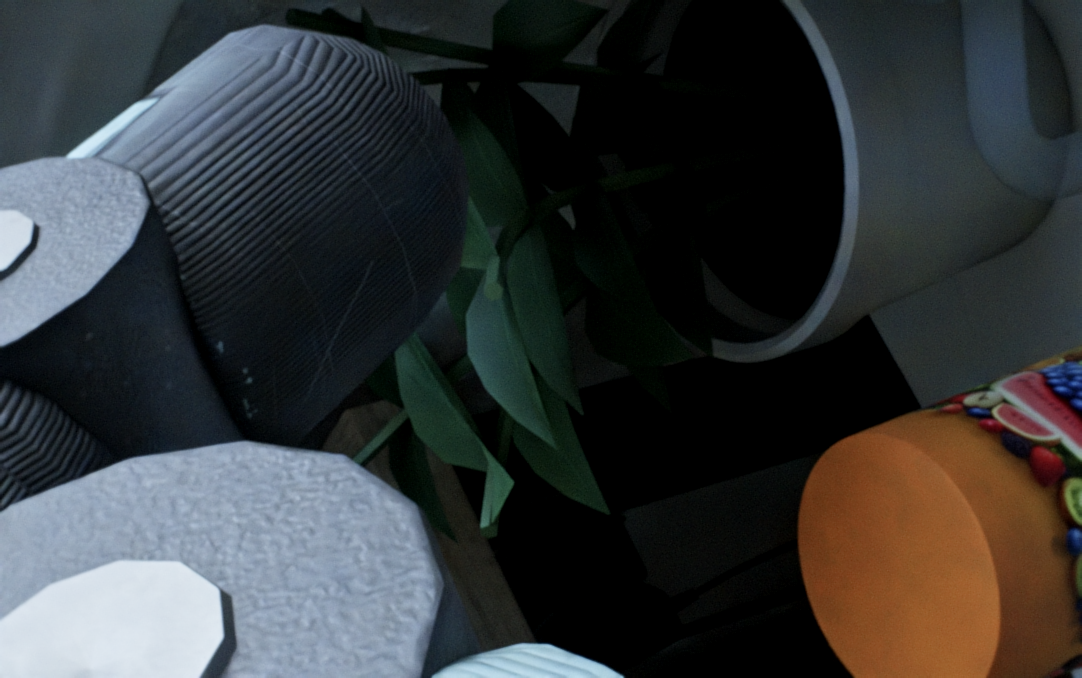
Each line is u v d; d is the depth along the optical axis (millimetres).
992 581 444
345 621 64
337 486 70
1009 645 449
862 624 482
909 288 555
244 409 131
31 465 114
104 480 74
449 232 142
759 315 576
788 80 542
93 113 493
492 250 430
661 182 525
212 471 73
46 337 117
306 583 66
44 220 127
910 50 526
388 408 746
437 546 67
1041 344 592
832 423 847
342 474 70
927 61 528
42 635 67
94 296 119
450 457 454
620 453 789
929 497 455
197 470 73
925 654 466
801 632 1702
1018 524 448
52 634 67
